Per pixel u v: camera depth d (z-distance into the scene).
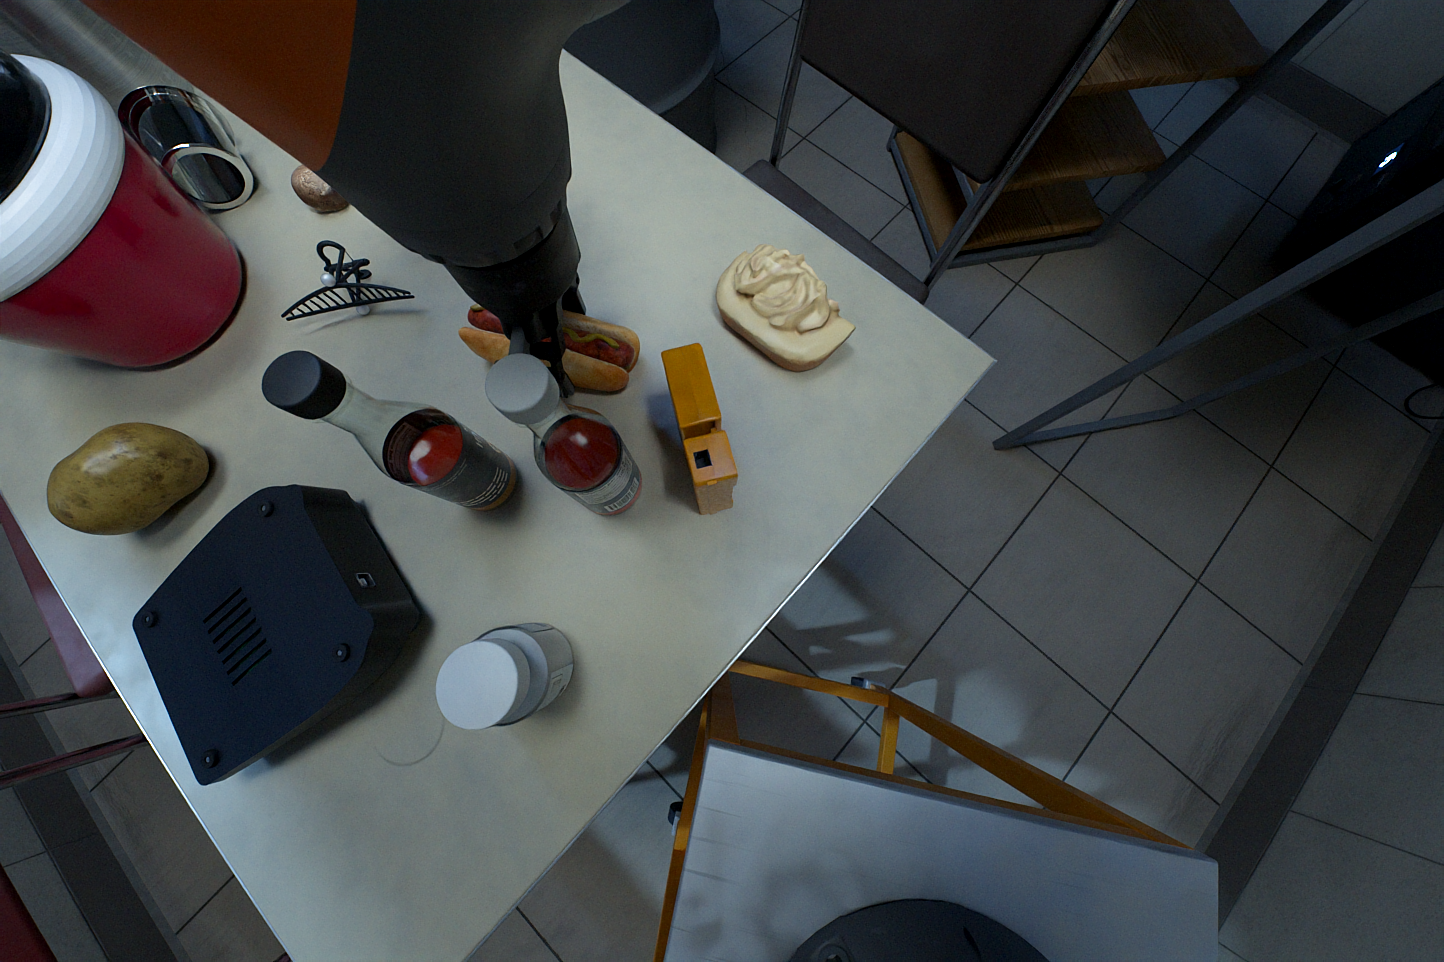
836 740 1.009
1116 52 0.860
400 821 0.325
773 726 1.019
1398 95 1.247
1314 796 0.851
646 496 0.381
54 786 0.972
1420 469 1.120
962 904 0.299
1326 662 0.997
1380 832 0.744
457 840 0.322
